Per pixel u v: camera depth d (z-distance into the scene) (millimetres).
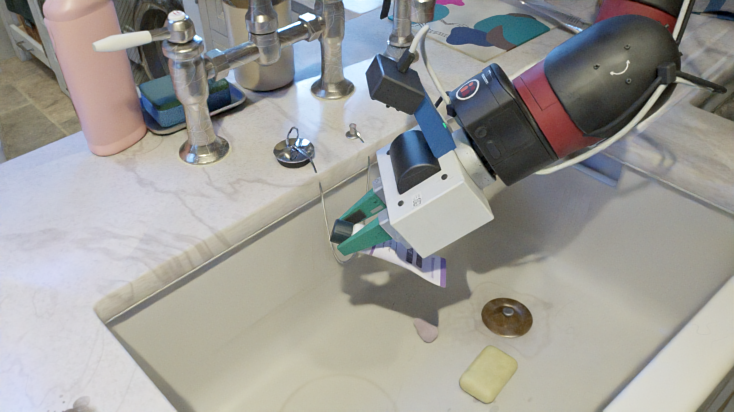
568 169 848
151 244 620
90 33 645
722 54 919
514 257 948
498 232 977
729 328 578
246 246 690
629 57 508
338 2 756
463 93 548
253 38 707
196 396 737
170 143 750
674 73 502
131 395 492
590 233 867
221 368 749
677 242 777
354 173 751
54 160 725
